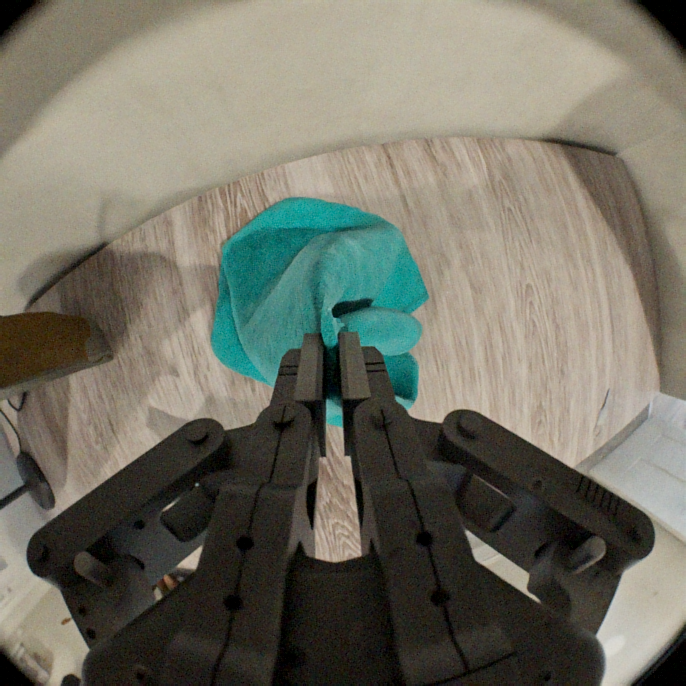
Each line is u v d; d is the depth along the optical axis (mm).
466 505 55
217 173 217
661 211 184
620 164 213
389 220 227
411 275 223
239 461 53
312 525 54
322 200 204
